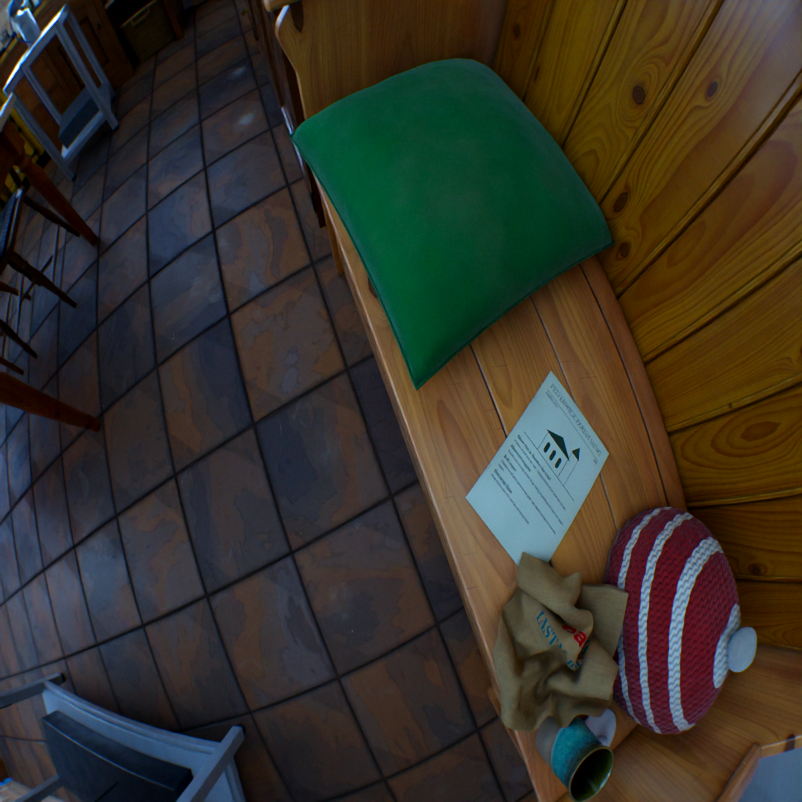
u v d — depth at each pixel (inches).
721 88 6.48
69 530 32.18
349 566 33.48
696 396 14.99
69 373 36.07
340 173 16.12
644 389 18.75
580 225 15.82
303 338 37.38
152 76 48.48
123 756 20.81
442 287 14.70
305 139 17.40
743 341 10.53
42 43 16.52
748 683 9.24
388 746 30.09
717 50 5.55
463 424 18.06
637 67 10.53
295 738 29.86
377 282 16.37
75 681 28.04
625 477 17.75
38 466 33.33
